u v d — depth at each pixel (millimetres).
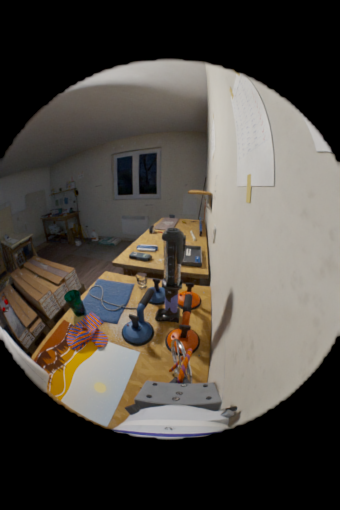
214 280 615
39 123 569
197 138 2233
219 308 410
